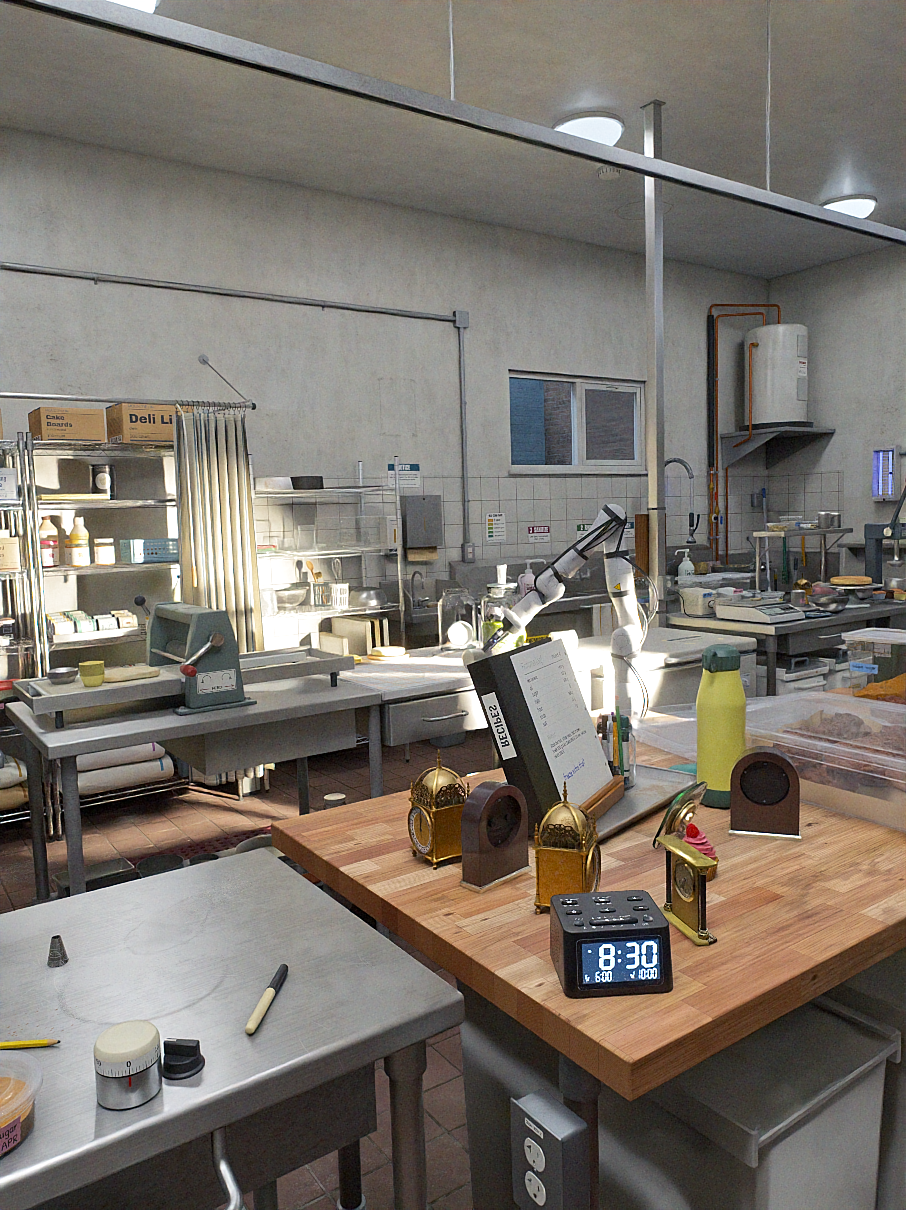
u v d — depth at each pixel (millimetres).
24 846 4089
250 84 3958
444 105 2305
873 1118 1261
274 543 5225
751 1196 1117
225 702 2681
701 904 1124
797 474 7590
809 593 4747
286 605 5011
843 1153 1220
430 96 2279
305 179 5086
